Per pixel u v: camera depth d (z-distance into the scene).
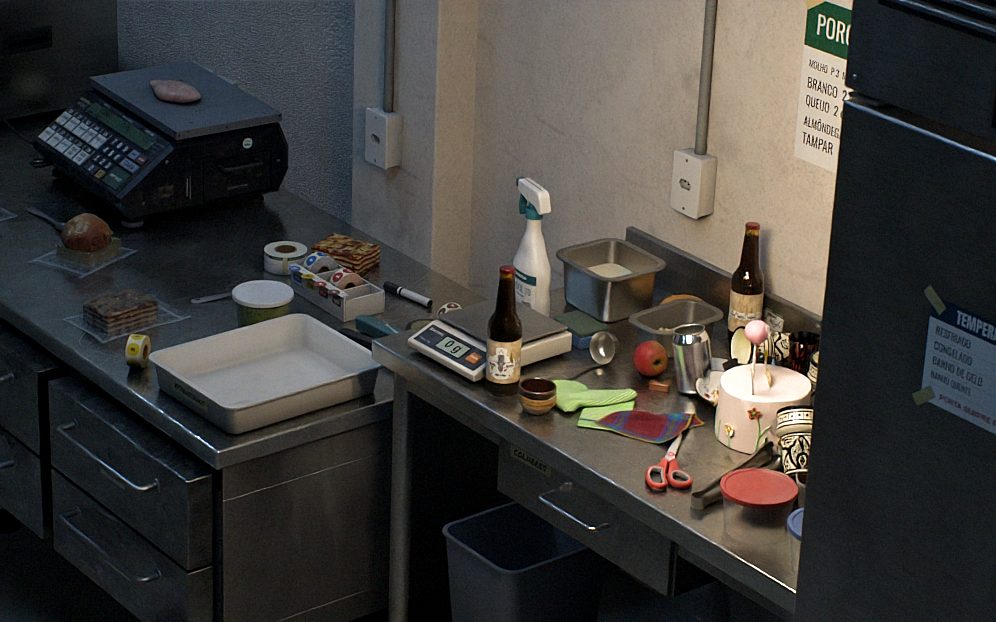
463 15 5.109
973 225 3.172
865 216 3.322
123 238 5.371
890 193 3.276
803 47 4.398
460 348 4.441
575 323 4.570
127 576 4.646
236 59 5.927
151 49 6.240
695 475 4.101
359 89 5.359
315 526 4.692
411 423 4.596
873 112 3.270
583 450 4.169
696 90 4.647
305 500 4.654
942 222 3.214
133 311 4.932
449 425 4.821
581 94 4.920
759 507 3.854
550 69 4.981
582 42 4.882
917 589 3.402
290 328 4.868
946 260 3.223
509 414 4.284
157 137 5.418
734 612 4.898
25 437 4.979
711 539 3.904
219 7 5.936
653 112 4.759
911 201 3.249
